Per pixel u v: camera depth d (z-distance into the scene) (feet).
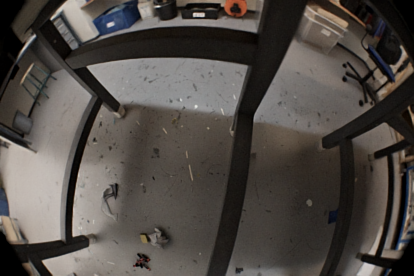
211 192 1.961
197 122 2.350
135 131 2.320
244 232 1.726
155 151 2.189
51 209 1.631
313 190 1.878
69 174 1.248
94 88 1.547
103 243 1.564
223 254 0.998
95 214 1.764
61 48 0.751
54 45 0.632
